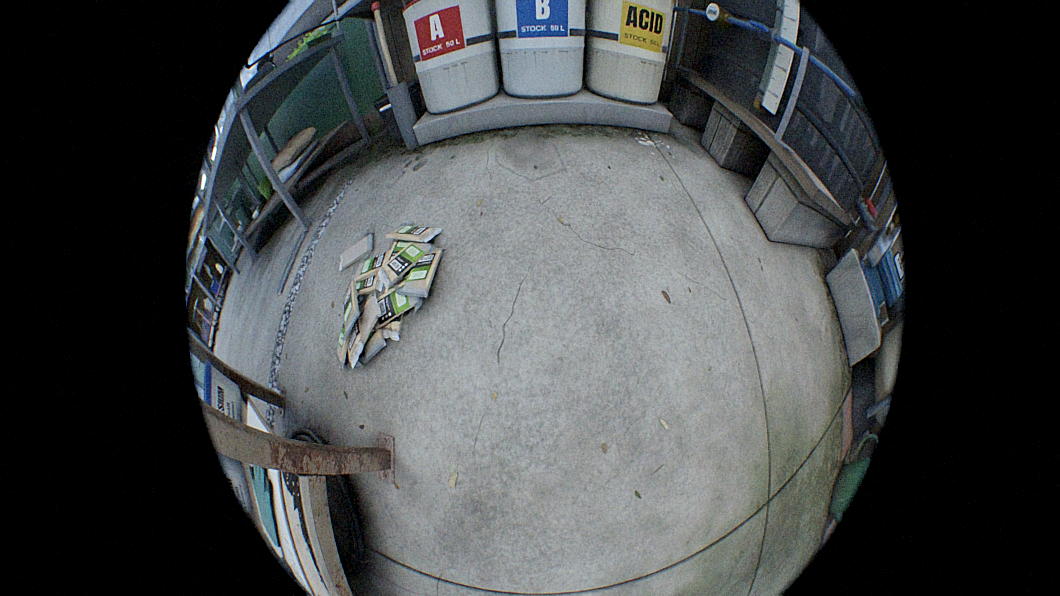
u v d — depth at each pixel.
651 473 0.277
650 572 0.175
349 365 0.365
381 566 0.149
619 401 0.342
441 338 0.401
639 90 0.680
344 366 0.363
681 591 0.125
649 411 0.329
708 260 0.473
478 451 0.307
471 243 0.509
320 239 0.582
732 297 0.422
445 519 0.242
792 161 0.307
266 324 0.398
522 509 0.261
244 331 0.363
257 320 0.403
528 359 0.382
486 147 0.734
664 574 0.164
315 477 0.109
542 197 0.577
